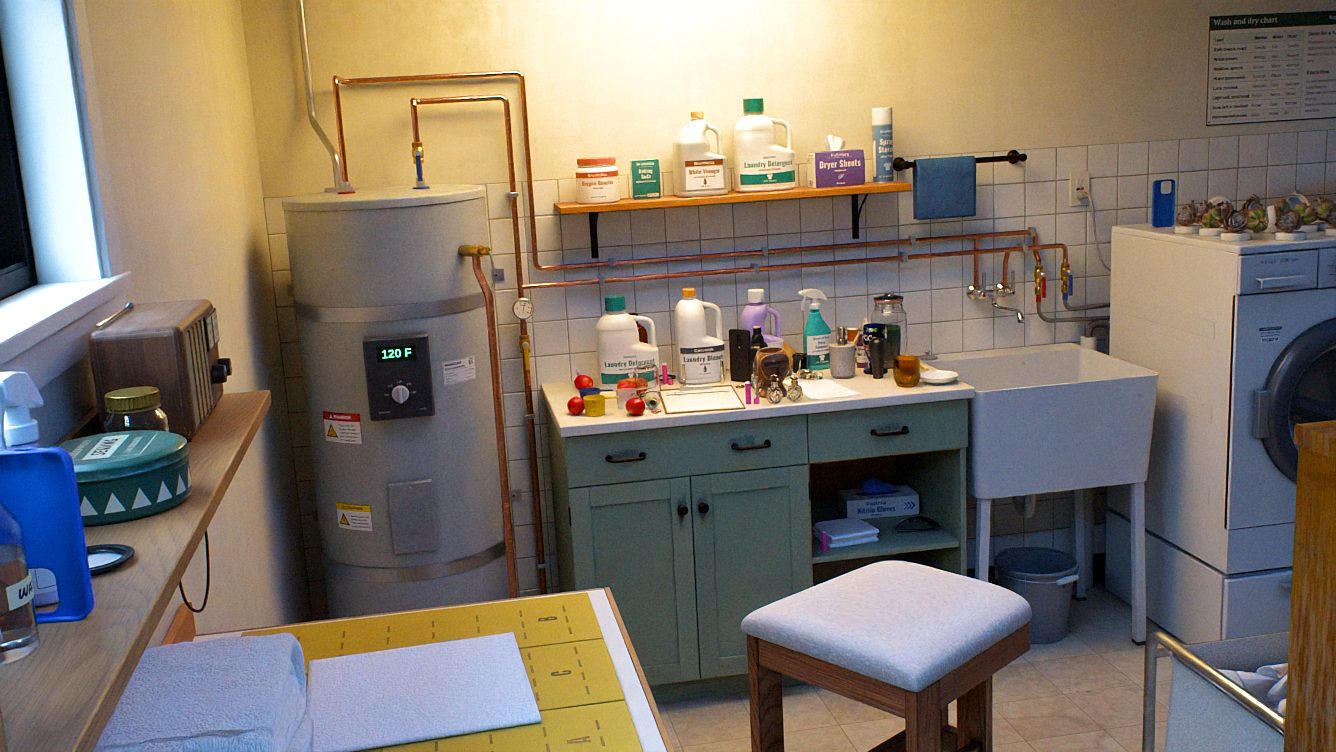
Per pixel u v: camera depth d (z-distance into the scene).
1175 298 3.984
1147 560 4.282
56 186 1.901
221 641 1.498
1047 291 4.437
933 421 3.824
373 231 3.377
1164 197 4.194
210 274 2.883
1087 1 4.263
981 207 4.337
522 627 2.204
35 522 1.098
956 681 2.732
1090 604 4.477
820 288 4.293
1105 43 4.302
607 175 3.937
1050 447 3.920
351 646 2.165
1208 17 4.348
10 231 1.885
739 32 4.084
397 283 3.413
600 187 3.936
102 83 2.050
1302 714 1.966
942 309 4.383
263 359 3.615
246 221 3.525
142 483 1.382
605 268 4.154
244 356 3.272
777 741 3.034
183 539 1.312
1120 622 4.316
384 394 3.427
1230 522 3.815
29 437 1.132
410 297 3.430
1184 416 3.992
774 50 4.114
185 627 2.195
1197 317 3.877
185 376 1.676
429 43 3.927
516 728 1.847
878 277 4.321
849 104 4.190
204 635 2.272
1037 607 4.140
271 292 3.924
